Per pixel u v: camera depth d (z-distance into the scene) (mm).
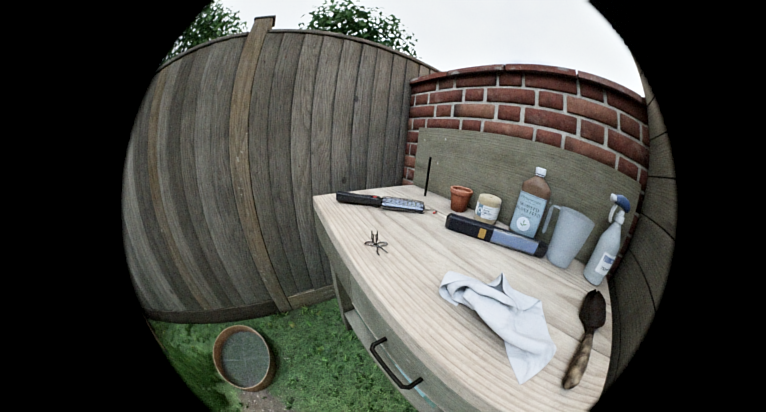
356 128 791
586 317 142
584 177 302
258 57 356
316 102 624
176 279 286
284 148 623
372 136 862
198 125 298
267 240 692
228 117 400
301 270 869
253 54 330
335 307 1016
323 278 986
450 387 136
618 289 142
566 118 328
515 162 498
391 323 234
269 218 675
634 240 134
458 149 685
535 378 91
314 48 492
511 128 510
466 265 345
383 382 569
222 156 441
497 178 567
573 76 232
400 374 490
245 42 265
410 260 352
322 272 968
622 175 176
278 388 356
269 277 740
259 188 603
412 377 219
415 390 416
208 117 326
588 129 269
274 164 615
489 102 556
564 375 67
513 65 398
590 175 283
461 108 665
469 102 629
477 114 612
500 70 453
